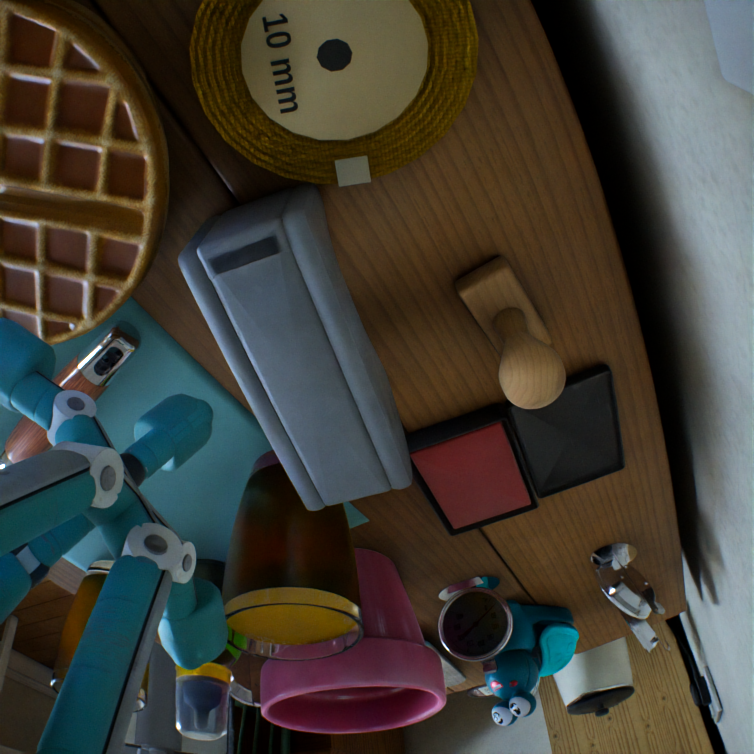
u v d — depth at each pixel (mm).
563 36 274
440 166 265
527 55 231
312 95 217
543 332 315
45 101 187
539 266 306
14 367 145
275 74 210
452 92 223
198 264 226
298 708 436
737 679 528
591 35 233
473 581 516
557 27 274
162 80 224
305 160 239
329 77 213
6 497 91
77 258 235
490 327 309
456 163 265
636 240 351
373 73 214
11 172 204
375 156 240
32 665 2733
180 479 393
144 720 1164
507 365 268
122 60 187
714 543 468
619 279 316
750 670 440
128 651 100
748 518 323
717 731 917
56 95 185
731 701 618
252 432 368
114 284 244
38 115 190
